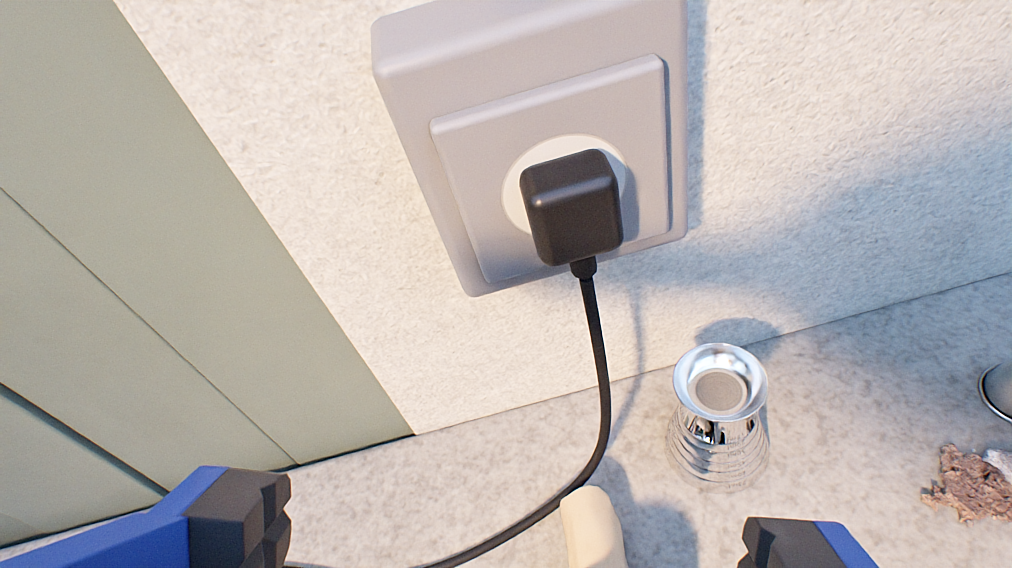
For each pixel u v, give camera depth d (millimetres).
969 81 298
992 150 336
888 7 262
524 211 243
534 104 210
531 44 204
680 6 204
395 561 380
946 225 375
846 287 403
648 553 351
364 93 248
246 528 90
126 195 270
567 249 228
